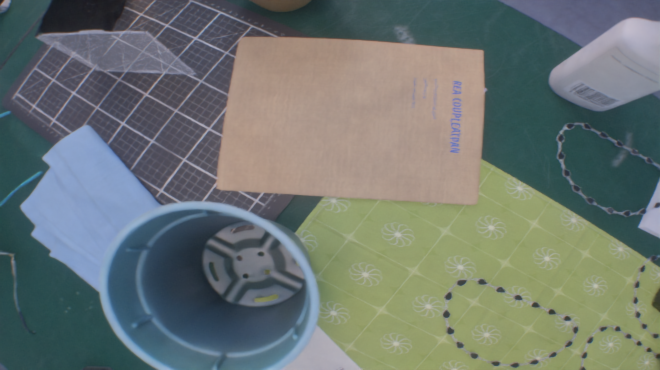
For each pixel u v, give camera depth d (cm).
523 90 42.7
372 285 41.3
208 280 41.0
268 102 41.9
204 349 29.3
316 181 41.4
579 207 41.9
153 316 29.3
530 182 42.1
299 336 26.3
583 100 40.4
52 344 40.8
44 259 41.5
